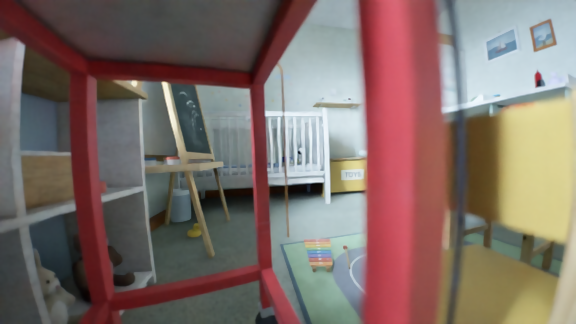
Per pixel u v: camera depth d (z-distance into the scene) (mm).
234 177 1645
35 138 510
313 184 2467
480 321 181
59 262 563
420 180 82
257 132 437
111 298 337
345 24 2509
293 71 2479
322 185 2115
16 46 244
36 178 335
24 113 470
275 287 383
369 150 103
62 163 397
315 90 2543
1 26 148
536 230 104
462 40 1983
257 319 463
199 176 1627
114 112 628
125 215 647
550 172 97
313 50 2518
